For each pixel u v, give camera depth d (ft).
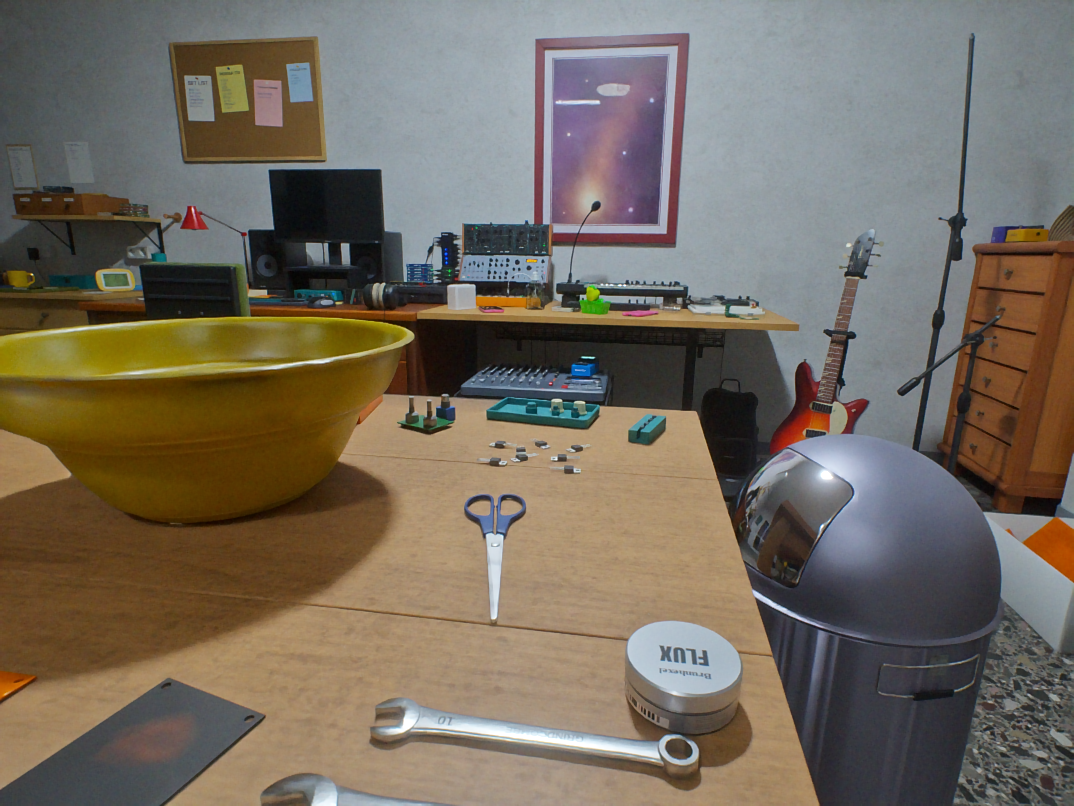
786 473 2.616
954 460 7.394
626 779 0.776
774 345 9.550
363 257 9.328
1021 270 7.676
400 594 1.185
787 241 9.147
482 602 1.162
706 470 1.894
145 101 10.208
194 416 1.182
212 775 0.772
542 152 9.340
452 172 9.687
